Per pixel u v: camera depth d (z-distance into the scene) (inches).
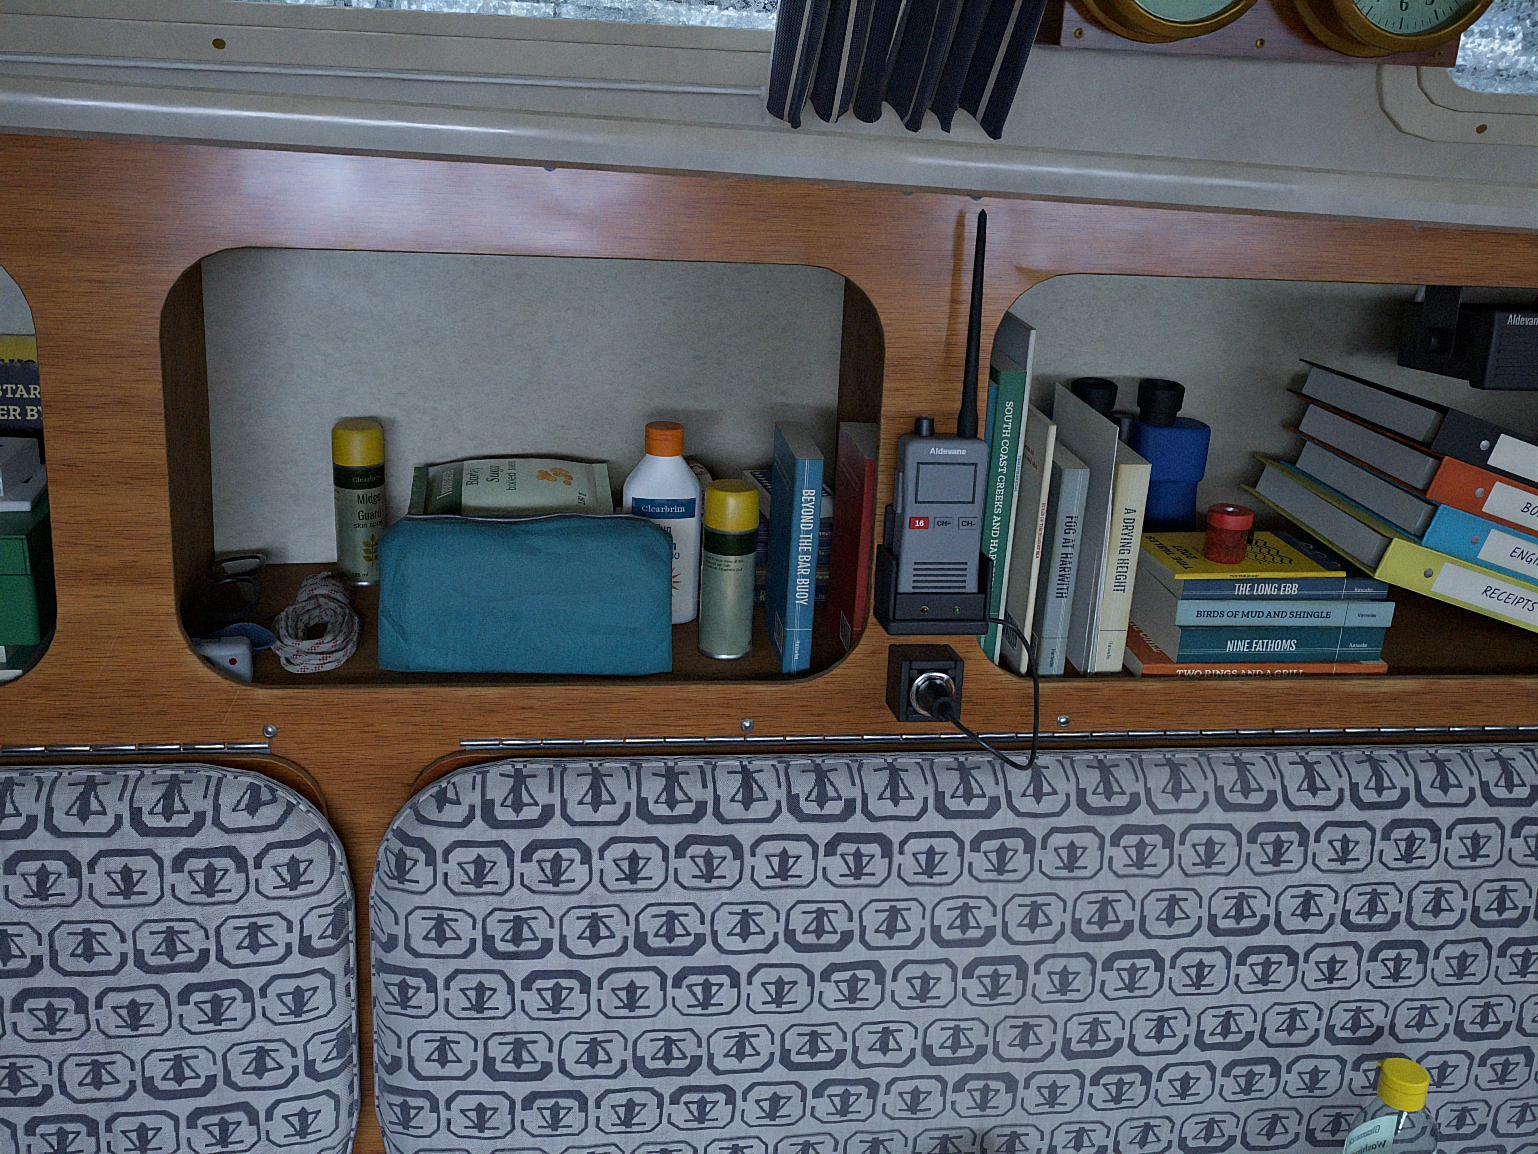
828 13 35.85
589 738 44.57
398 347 53.46
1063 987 44.77
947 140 41.26
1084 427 48.05
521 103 39.02
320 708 43.33
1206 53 36.18
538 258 53.58
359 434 50.63
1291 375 59.34
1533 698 48.85
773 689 45.12
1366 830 45.38
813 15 34.09
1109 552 47.09
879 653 45.31
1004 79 36.66
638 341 55.05
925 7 35.49
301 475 53.84
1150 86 40.34
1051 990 44.73
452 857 41.58
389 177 40.05
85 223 39.28
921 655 44.21
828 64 36.37
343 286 52.53
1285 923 45.48
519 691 44.04
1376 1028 46.79
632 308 54.69
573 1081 43.42
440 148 38.84
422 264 52.87
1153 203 42.53
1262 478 56.04
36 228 39.15
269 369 52.72
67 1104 41.42
